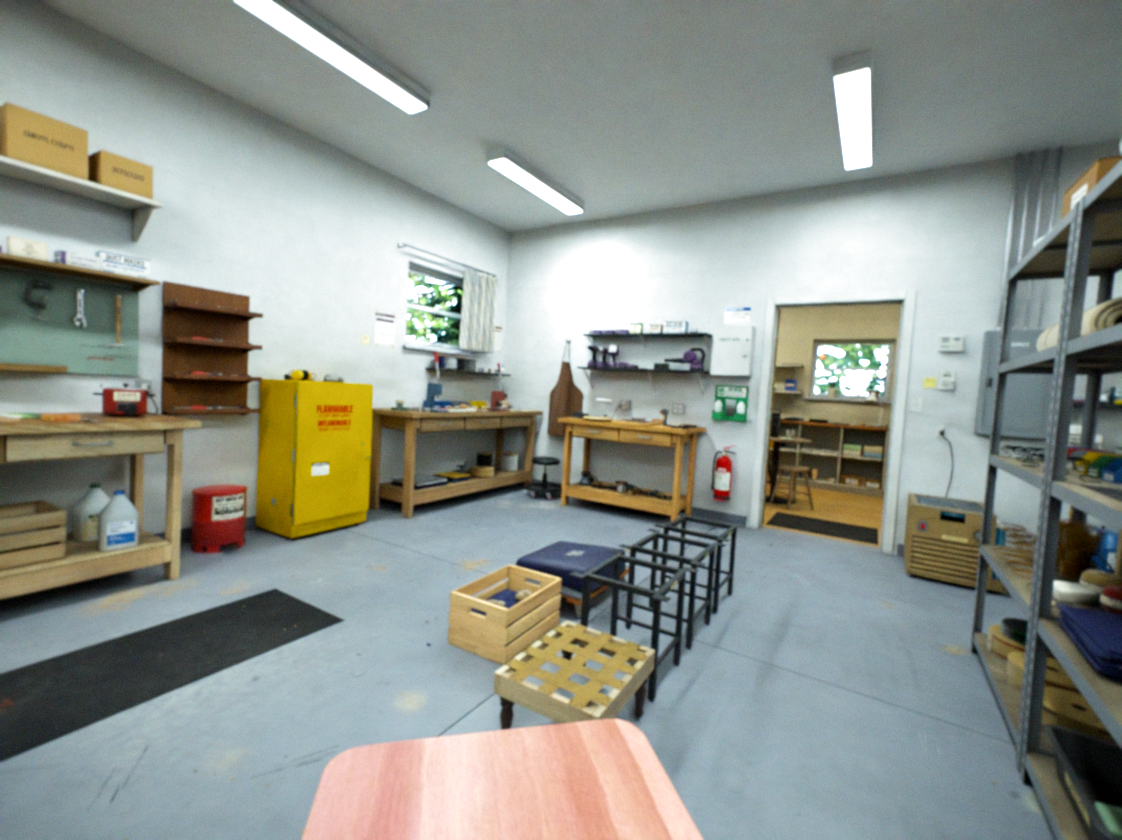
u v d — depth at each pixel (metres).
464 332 5.290
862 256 4.127
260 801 1.403
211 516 3.216
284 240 3.793
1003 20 2.406
